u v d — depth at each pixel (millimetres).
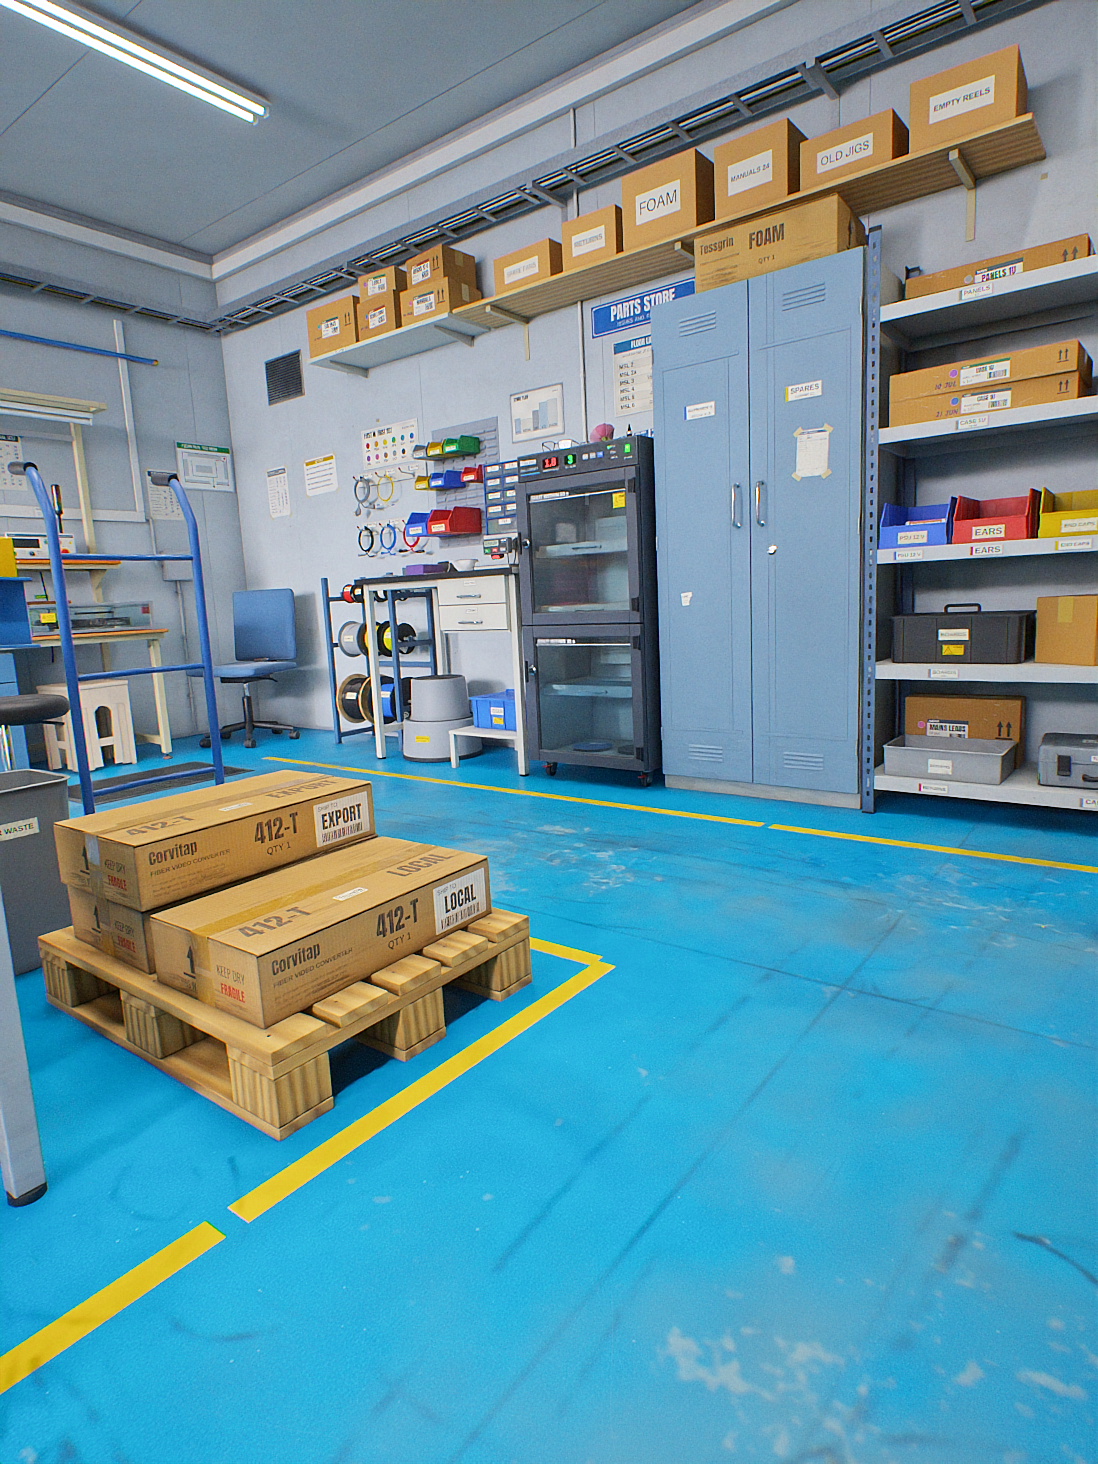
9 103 3605
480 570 3539
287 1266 989
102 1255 1020
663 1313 900
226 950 1294
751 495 2889
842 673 2791
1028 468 2772
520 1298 928
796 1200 1055
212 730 2273
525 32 3311
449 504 4360
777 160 2878
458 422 4241
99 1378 855
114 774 4132
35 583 4556
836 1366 829
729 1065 1360
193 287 5169
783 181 2876
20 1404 831
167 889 1479
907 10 2579
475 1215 1056
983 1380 808
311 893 1499
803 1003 1550
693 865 2353
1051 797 2458
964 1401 788
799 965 1705
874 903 2012
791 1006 1541
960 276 2589
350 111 3784
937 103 2528
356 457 4739
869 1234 995
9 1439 796
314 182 4401
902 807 2846
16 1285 980
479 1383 830
